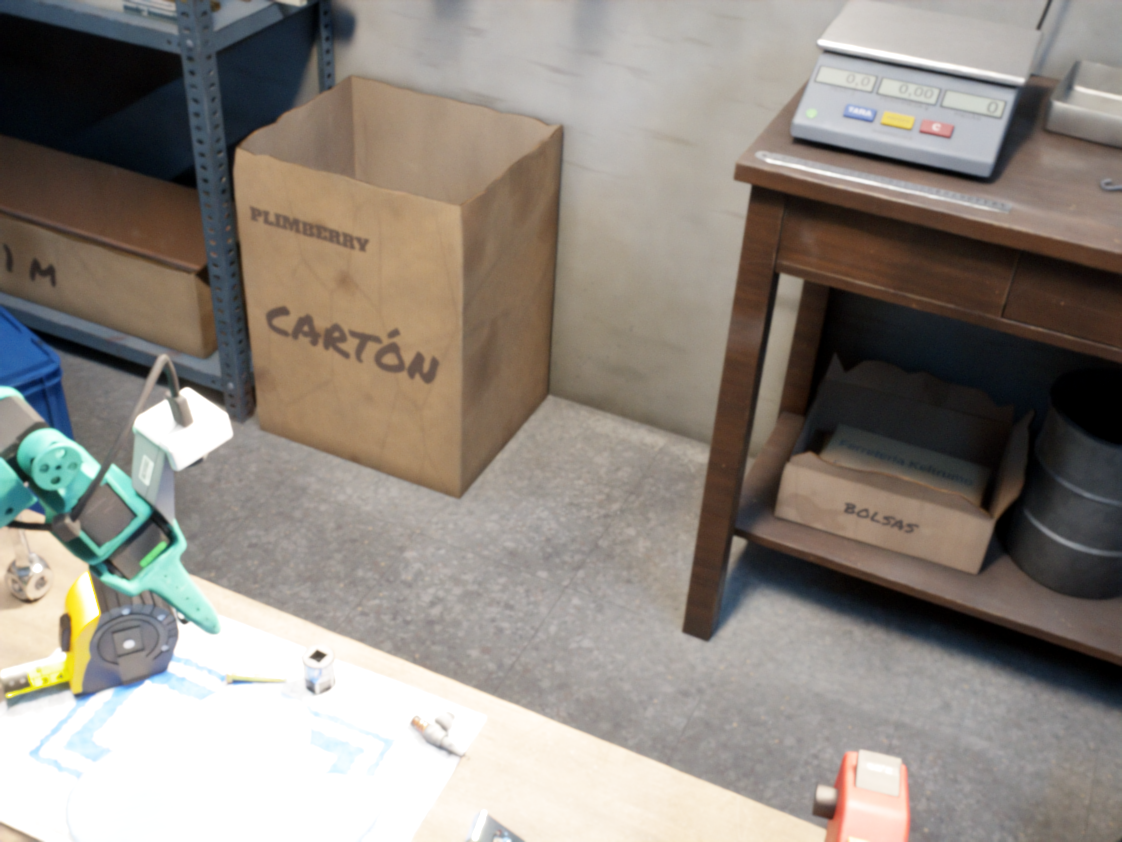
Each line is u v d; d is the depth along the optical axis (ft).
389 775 2.750
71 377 8.949
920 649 7.239
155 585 2.258
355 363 7.860
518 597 7.418
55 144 9.875
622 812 2.719
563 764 2.812
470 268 7.199
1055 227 5.148
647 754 6.552
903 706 6.894
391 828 2.644
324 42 8.158
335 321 7.747
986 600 6.728
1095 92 6.309
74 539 2.198
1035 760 6.642
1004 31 5.962
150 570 2.248
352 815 2.594
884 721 6.803
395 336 7.599
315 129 8.075
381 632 7.145
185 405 2.134
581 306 8.525
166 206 9.382
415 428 7.926
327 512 7.935
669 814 2.720
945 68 5.591
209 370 8.524
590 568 7.644
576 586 7.514
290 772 2.724
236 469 8.226
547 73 7.721
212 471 8.200
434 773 2.760
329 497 8.050
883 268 5.563
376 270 7.388
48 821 2.618
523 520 7.963
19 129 9.960
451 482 8.036
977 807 6.386
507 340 8.024
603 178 7.938
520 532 7.872
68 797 2.660
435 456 7.977
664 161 7.694
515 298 7.941
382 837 2.626
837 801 2.392
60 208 9.886
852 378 7.586
